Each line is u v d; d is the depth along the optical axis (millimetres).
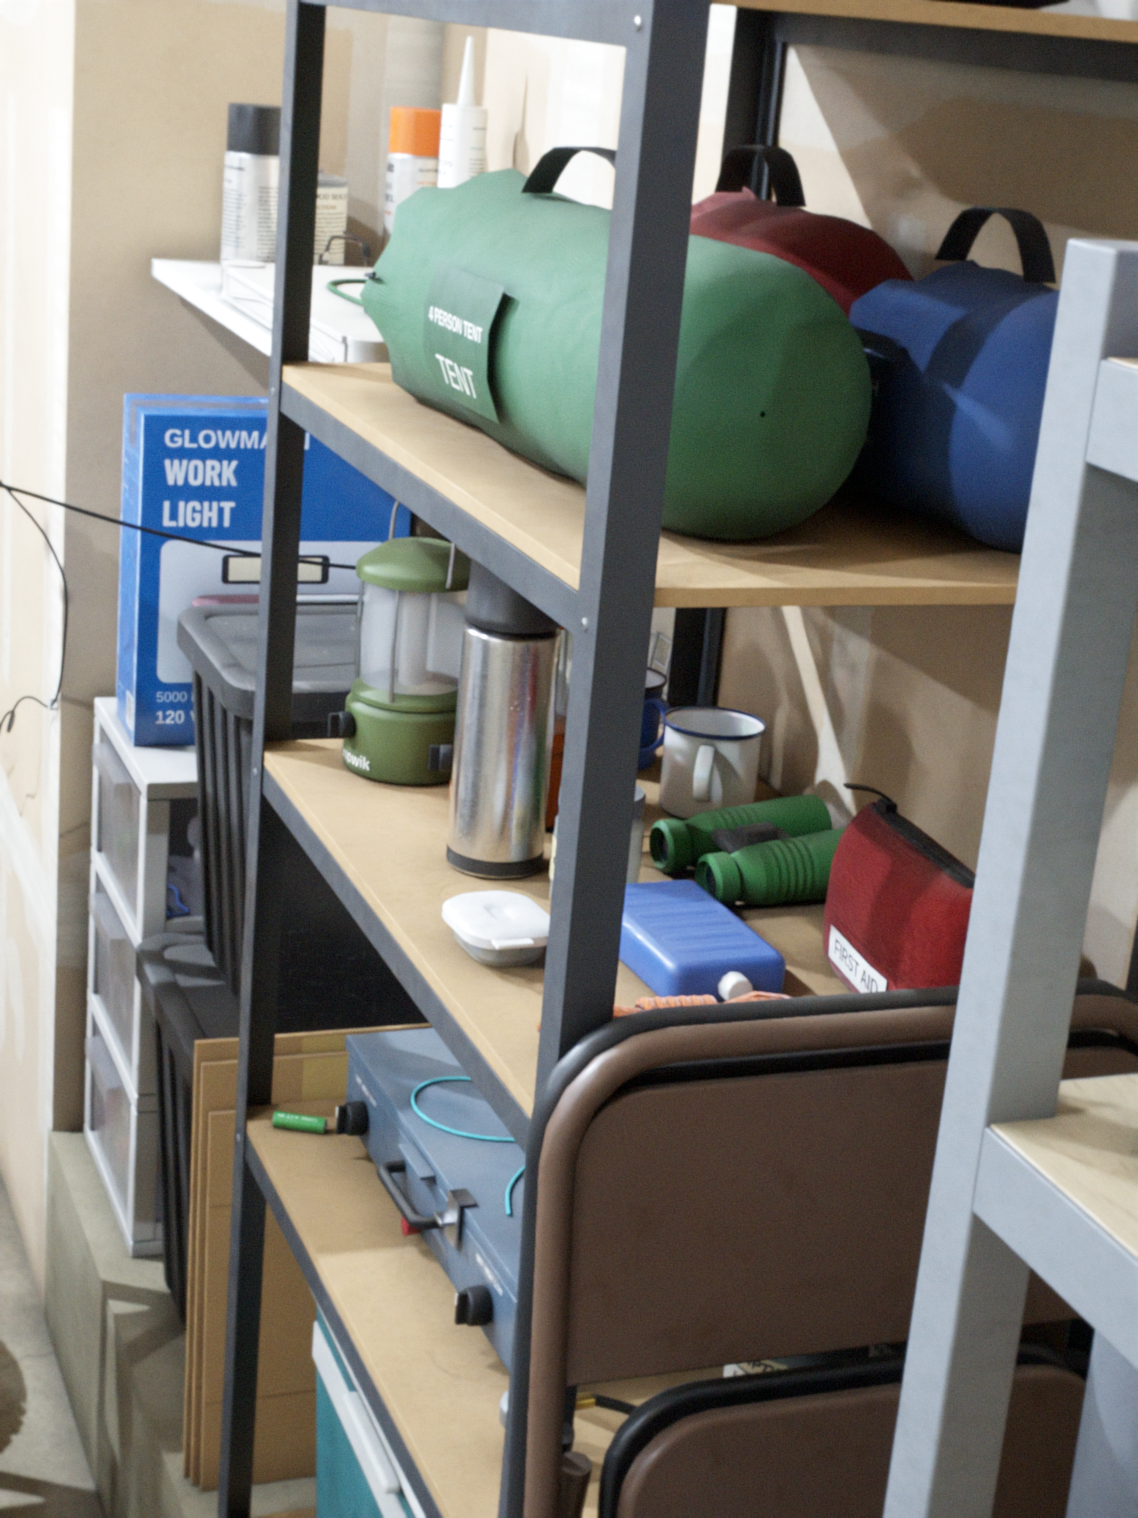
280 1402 2510
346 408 1848
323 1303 1990
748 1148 1459
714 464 1450
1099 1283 927
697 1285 1466
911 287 1598
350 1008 2567
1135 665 1627
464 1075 2155
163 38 2842
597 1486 1731
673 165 1293
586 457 1508
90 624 3034
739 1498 1480
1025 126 1734
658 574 1405
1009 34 1734
